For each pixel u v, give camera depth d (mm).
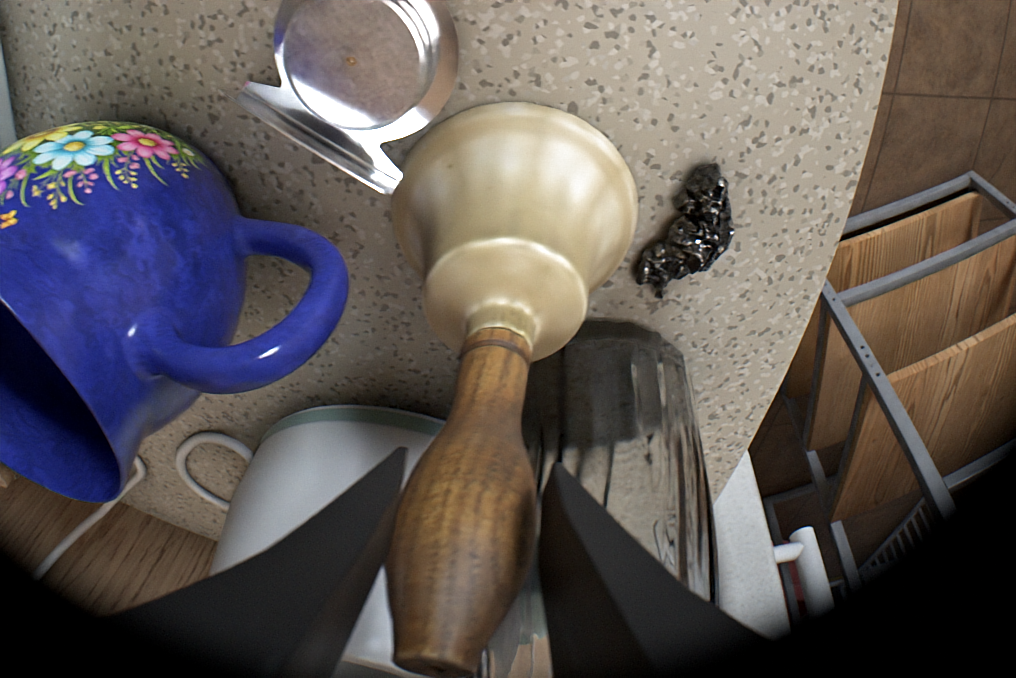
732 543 303
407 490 88
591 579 52
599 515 66
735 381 209
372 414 215
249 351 122
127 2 214
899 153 1064
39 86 228
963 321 844
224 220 183
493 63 200
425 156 199
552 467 83
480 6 197
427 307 158
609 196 189
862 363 708
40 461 124
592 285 196
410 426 210
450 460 91
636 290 207
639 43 193
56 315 109
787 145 191
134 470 275
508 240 153
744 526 317
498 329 136
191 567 251
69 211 134
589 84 197
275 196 219
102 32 218
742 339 205
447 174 190
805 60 186
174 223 158
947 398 650
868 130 186
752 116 191
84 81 223
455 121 200
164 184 166
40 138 158
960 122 1031
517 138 190
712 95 192
